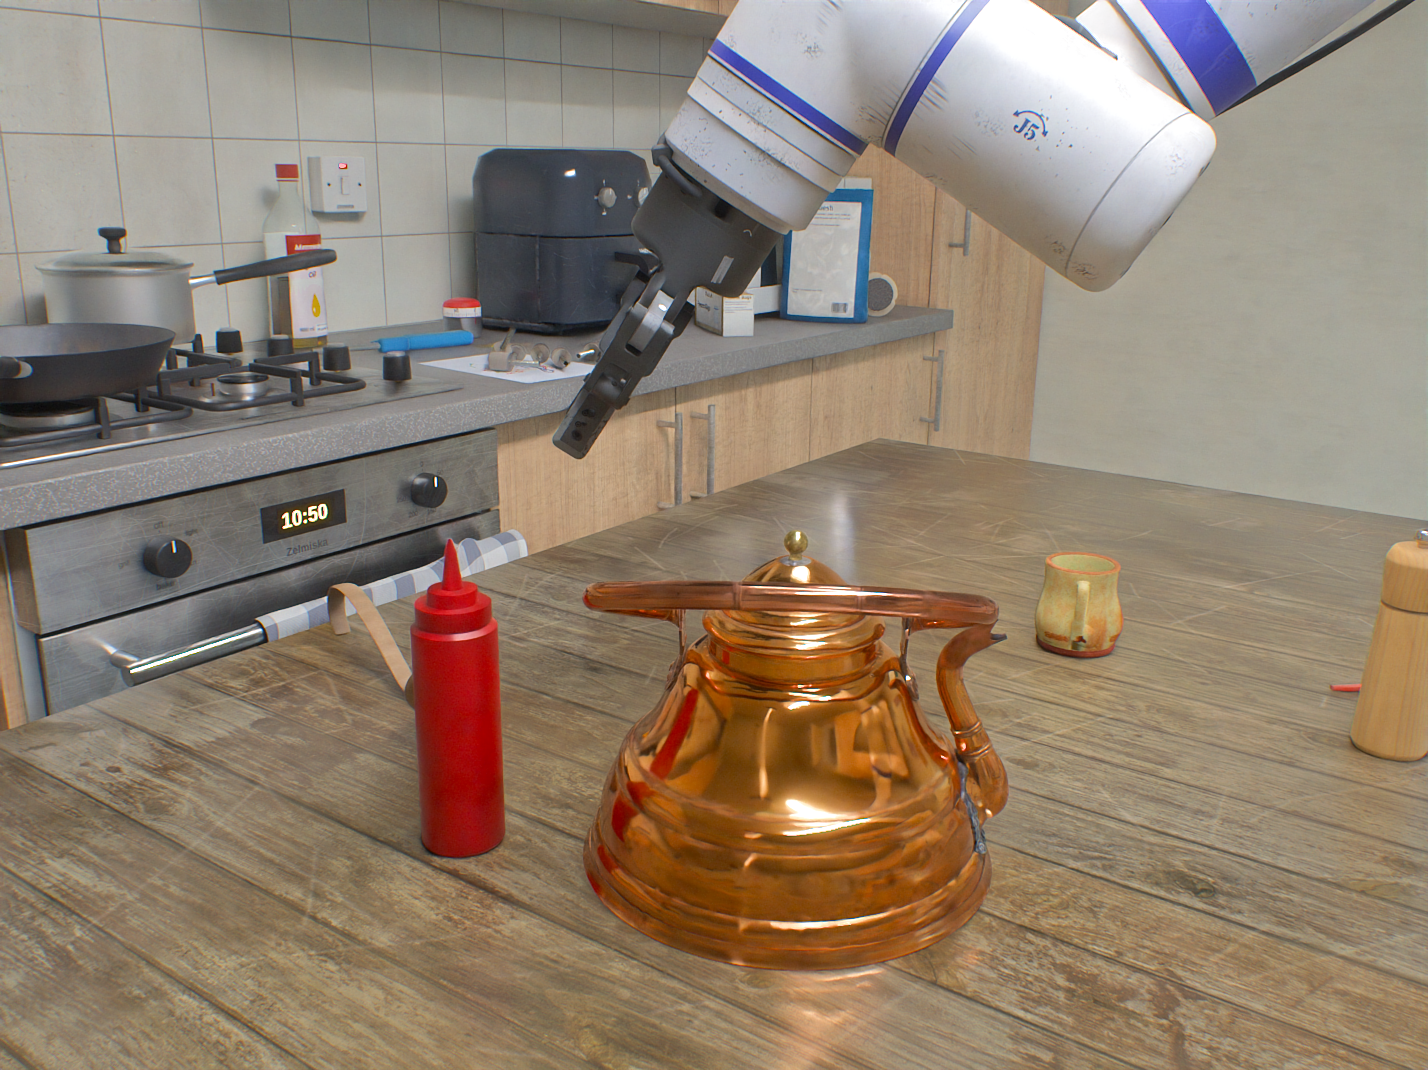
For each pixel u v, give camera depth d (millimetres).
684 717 774
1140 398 3018
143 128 1786
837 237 2323
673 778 762
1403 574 956
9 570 1188
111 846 837
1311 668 1169
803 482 1818
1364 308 2698
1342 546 1550
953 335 2712
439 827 823
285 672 1122
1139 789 936
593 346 1858
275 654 1162
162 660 1223
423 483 1507
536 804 900
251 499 1339
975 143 630
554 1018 676
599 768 955
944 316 2570
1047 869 827
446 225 2264
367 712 1044
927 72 625
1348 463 2783
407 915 766
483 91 2279
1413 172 2591
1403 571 956
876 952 728
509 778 937
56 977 703
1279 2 699
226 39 1863
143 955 724
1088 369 3076
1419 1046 665
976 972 721
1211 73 722
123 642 1249
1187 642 1228
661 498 1967
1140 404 3021
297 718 1031
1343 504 2808
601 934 750
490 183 2090
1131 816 897
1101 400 3074
